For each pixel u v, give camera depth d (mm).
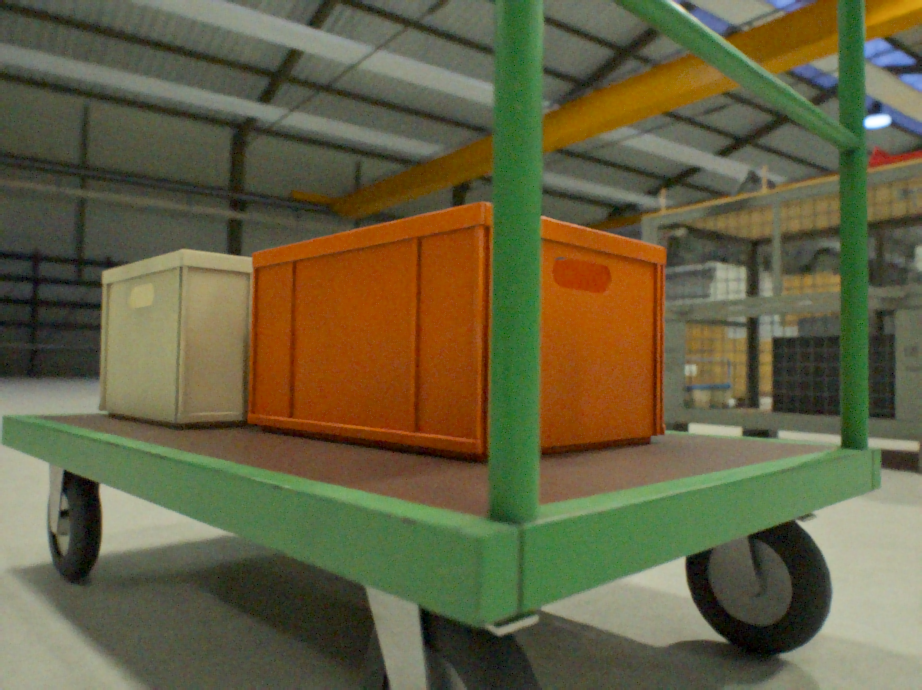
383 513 388
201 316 884
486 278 606
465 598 340
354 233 726
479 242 597
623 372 749
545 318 661
